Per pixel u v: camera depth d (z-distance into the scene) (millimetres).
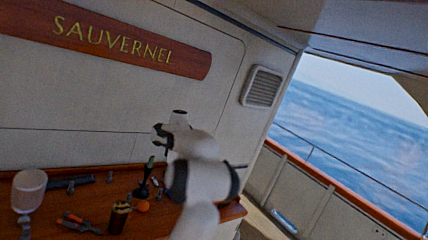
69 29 1015
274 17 1513
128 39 1176
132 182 1402
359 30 1127
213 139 723
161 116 1504
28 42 964
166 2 1234
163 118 1520
